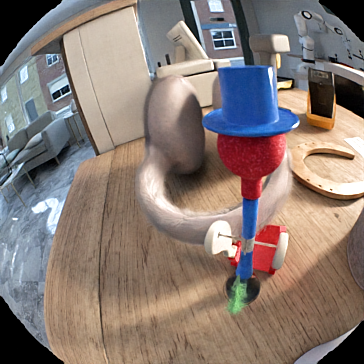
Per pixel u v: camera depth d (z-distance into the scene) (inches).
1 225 61.42
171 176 11.31
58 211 60.63
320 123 12.30
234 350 3.87
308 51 46.76
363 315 2.36
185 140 8.24
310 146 10.26
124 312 5.45
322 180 7.90
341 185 7.34
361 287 3.63
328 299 4.16
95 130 15.46
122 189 11.28
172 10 85.80
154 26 90.86
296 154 9.87
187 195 9.77
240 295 3.87
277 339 3.77
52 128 89.22
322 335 3.11
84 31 10.09
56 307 5.41
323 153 10.17
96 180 12.80
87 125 16.06
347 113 14.49
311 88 11.58
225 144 2.31
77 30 9.76
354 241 4.71
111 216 9.59
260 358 3.37
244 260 3.62
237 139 2.17
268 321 4.40
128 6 9.78
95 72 12.67
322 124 12.27
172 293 5.92
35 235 52.05
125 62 12.93
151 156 8.01
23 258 43.36
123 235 8.43
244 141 2.13
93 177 13.25
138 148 15.29
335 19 32.25
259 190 2.76
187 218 5.57
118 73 13.30
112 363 3.58
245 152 2.16
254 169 2.25
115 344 4.34
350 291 3.90
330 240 5.91
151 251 7.50
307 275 5.21
